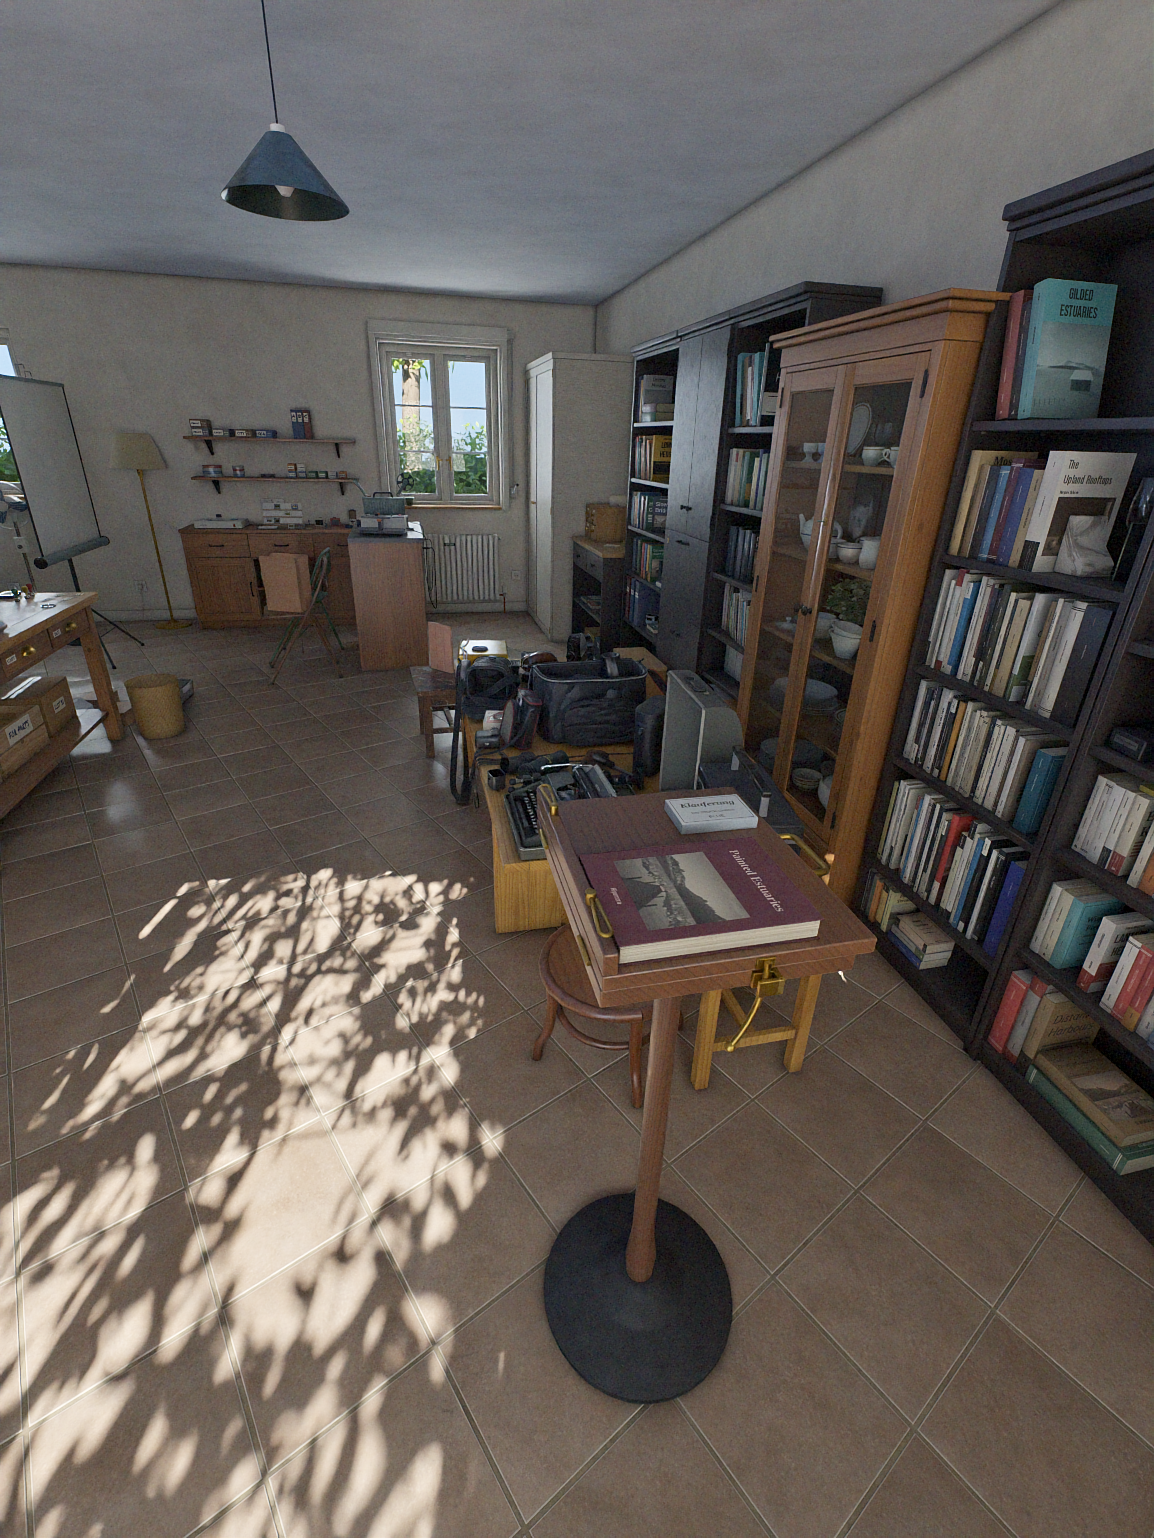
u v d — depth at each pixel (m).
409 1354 1.297
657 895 0.845
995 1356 1.319
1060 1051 1.775
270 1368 1.272
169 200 3.554
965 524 1.877
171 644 5.532
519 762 2.429
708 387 3.242
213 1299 1.371
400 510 5.310
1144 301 1.623
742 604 3.176
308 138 2.757
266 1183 1.585
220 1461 1.156
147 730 3.812
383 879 2.683
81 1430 1.187
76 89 2.412
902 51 2.035
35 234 4.261
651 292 4.721
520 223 3.762
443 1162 1.643
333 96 2.408
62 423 4.796
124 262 4.916
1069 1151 1.697
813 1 1.819
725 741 1.925
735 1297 1.399
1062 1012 1.727
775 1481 1.152
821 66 2.128
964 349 1.761
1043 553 1.663
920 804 2.135
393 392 6.046
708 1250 1.454
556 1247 1.453
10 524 5.455
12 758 3.048
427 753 3.688
